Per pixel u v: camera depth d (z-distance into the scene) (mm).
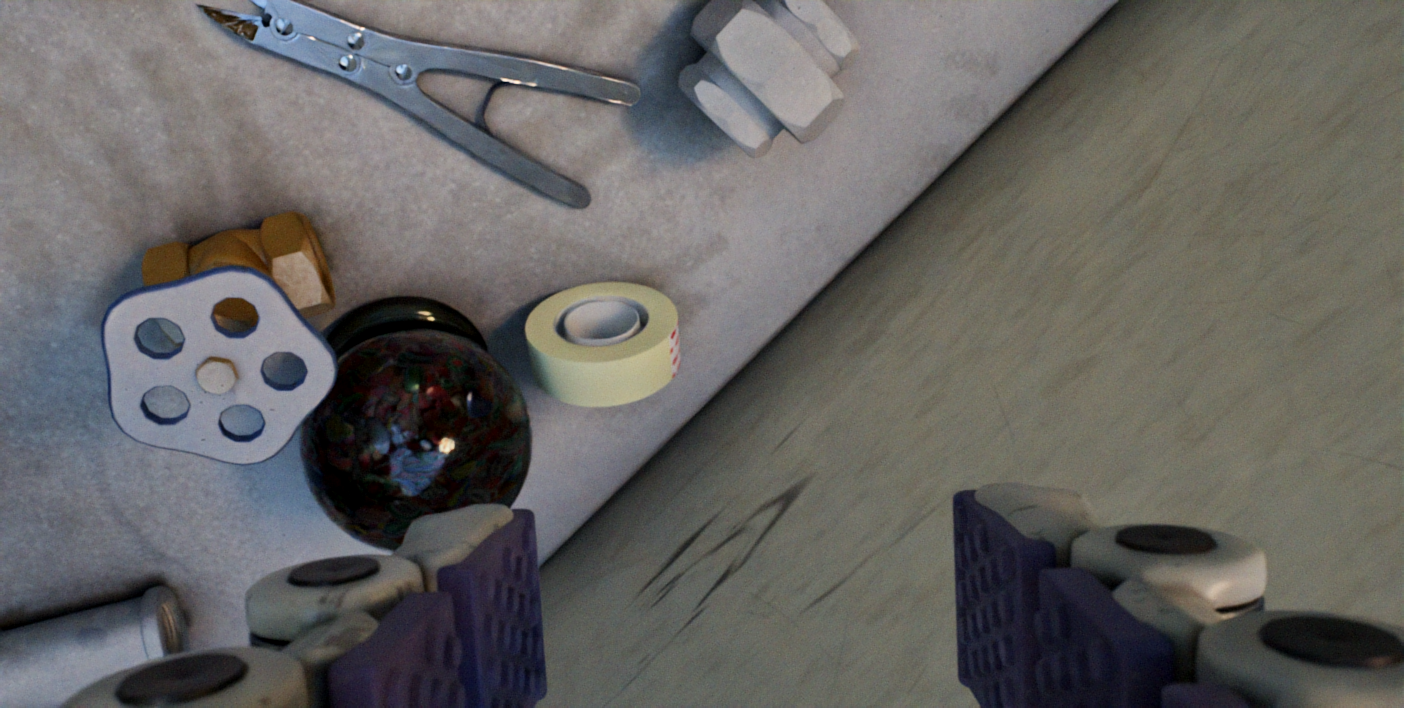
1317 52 338
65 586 399
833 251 426
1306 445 279
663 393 439
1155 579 82
